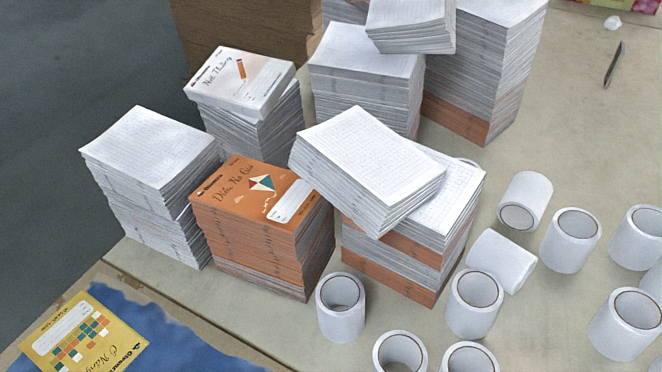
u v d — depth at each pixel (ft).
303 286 3.432
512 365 3.223
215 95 3.984
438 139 4.784
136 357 3.387
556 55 5.685
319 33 7.395
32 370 3.360
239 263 3.606
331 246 3.828
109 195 3.697
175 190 3.256
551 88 5.258
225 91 3.992
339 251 3.921
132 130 3.545
